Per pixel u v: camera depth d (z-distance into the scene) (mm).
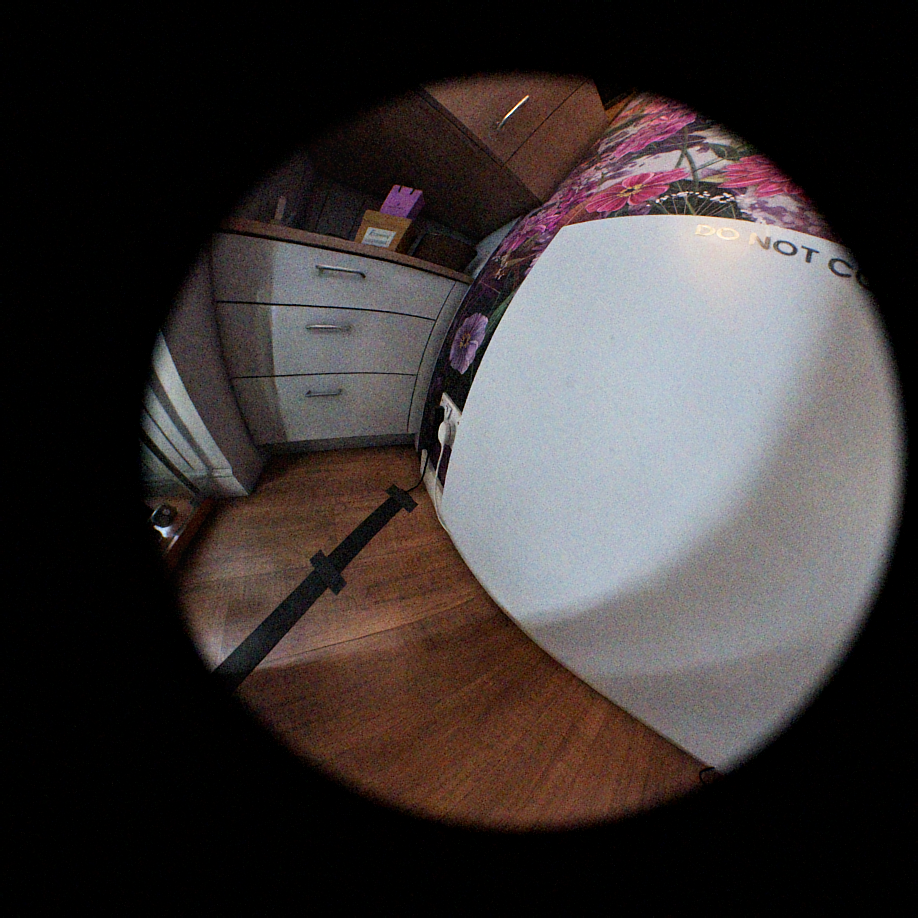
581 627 86
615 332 67
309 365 159
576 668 81
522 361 113
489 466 145
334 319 150
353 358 271
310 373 174
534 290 98
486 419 144
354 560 212
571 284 76
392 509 403
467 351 336
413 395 514
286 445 189
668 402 56
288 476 173
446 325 422
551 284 86
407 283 232
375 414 441
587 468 88
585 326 78
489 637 228
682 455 54
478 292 314
